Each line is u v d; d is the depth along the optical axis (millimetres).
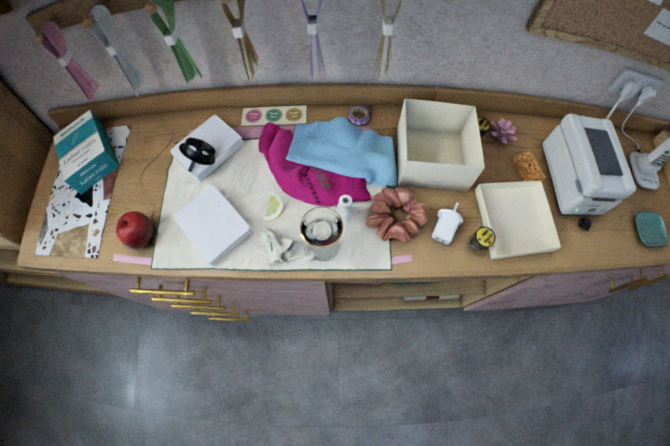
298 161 690
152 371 1376
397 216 687
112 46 510
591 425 1286
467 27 581
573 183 635
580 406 1325
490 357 1425
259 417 1327
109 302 1481
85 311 1458
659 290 1524
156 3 443
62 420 1249
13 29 464
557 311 1497
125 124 768
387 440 1301
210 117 739
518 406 1342
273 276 640
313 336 1458
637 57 553
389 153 719
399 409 1349
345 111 779
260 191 701
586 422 1294
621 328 1456
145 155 734
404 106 668
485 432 1305
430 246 665
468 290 1166
